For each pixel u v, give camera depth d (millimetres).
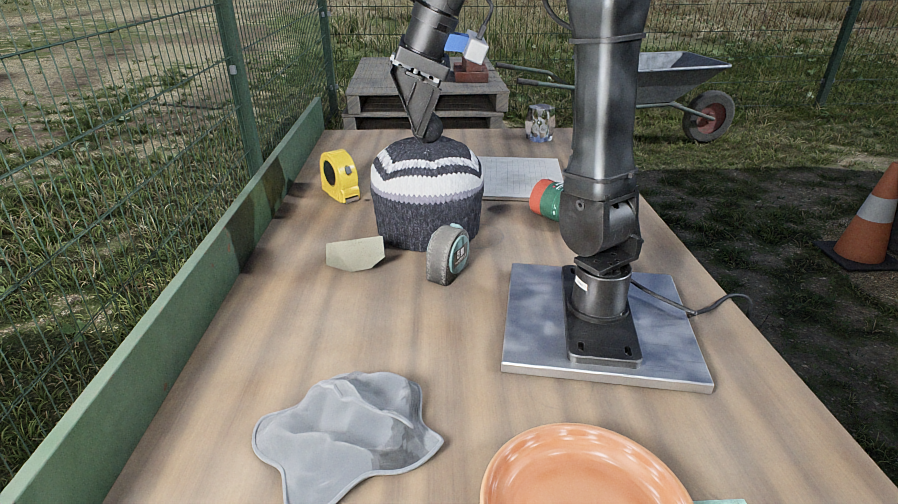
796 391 546
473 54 692
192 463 468
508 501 425
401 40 718
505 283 719
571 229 590
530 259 775
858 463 472
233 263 715
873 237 2427
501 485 432
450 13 687
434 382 554
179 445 485
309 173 1070
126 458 468
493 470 428
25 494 357
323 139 1262
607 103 511
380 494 441
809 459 474
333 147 1211
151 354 509
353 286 712
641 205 939
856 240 2467
